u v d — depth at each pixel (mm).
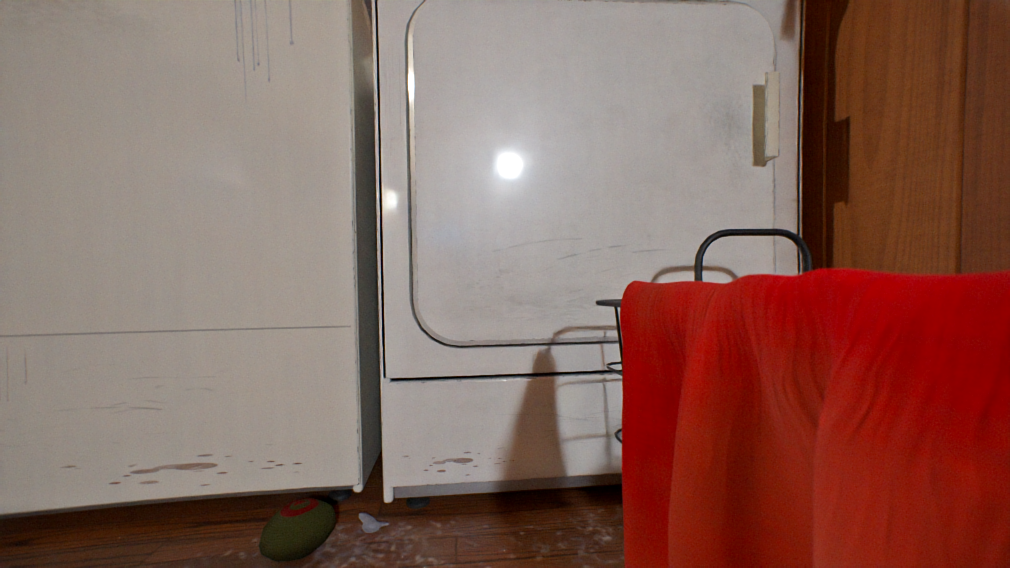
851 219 659
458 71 611
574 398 645
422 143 608
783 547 224
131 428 619
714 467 237
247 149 630
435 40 608
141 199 617
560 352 642
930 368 138
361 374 670
